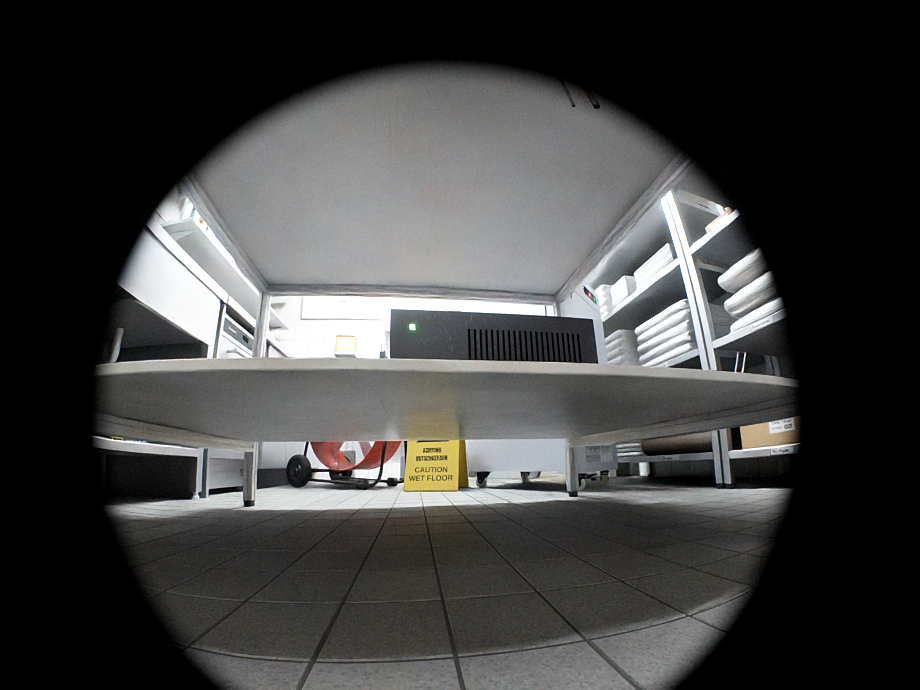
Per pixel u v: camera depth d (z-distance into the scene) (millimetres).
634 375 302
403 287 1168
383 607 282
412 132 576
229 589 304
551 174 681
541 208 793
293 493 1493
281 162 615
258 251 915
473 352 513
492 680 174
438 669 188
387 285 1161
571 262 1031
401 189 727
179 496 1160
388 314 2912
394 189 726
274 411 453
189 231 1469
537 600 289
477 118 546
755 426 935
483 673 182
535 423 670
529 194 746
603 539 502
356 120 538
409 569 397
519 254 994
